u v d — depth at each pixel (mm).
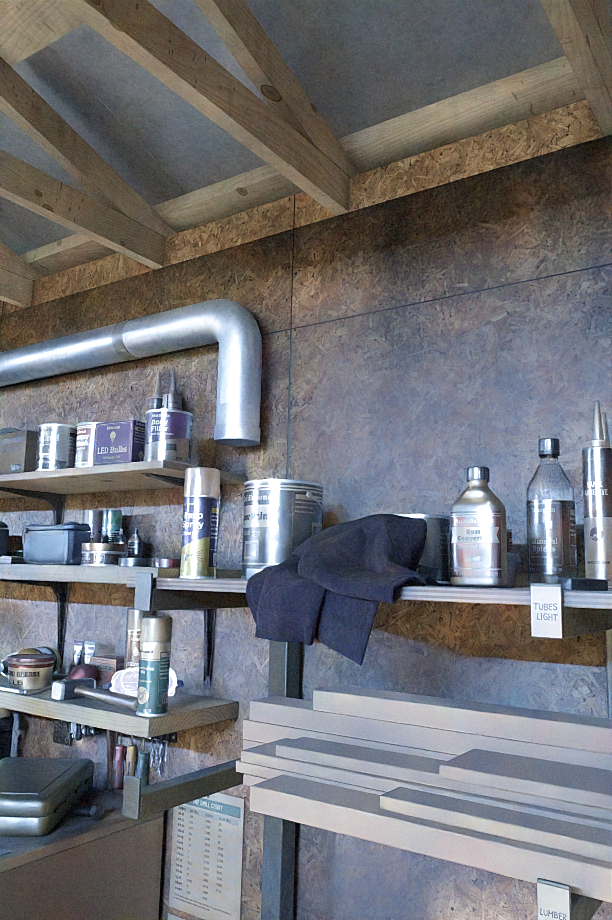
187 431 1677
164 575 1558
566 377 1402
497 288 1507
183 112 1790
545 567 1169
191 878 1730
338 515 1646
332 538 1132
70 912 1549
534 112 1554
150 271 2120
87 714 1600
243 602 1487
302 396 1749
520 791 1034
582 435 1370
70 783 1711
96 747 1974
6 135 1979
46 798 1575
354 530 1138
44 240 2372
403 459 1574
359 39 1524
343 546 1115
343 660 1588
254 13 1520
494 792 1075
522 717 1196
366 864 1492
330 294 1745
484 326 1511
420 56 1533
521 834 952
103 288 2231
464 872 1380
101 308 2223
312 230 1803
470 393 1508
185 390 1973
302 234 1819
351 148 1739
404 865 1447
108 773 1922
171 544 1923
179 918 1733
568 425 1387
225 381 1724
